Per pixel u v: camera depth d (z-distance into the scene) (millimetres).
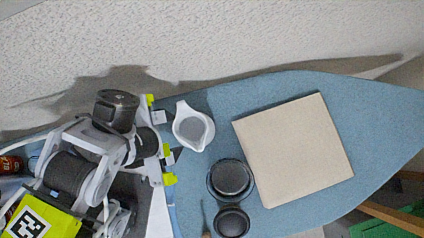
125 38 340
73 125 350
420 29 587
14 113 500
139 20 305
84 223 429
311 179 587
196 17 333
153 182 474
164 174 467
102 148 326
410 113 612
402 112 613
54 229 276
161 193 598
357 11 416
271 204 585
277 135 594
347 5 386
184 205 606
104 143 338
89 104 596
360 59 806
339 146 594
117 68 434
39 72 360
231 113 623
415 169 1226
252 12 354
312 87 624
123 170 604
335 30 493
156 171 468
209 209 604
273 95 624
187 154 617
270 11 362
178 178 612
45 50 306
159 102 629
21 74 346
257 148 595
